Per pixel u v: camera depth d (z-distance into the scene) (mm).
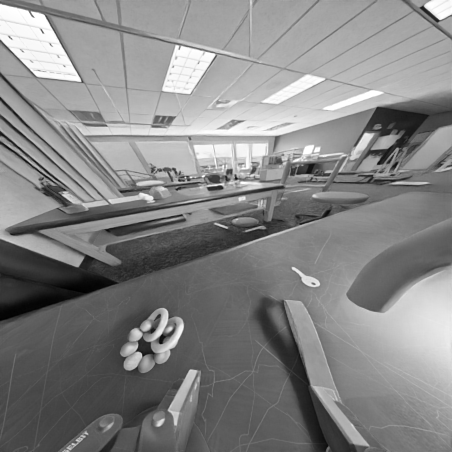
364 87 3014
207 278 226
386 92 3352
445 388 102
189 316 169
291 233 349
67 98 2458
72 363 134
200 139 5996
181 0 1207
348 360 120
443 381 105
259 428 93
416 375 109
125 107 2952
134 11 1256
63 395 115
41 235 903
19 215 856
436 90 3481
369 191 2684
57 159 1098
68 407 108
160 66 1920
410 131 6108
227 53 1108
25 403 112
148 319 155
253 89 2699
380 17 1511
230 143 6665
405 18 1547
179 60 1944
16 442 95
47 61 1703
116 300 201
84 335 158
